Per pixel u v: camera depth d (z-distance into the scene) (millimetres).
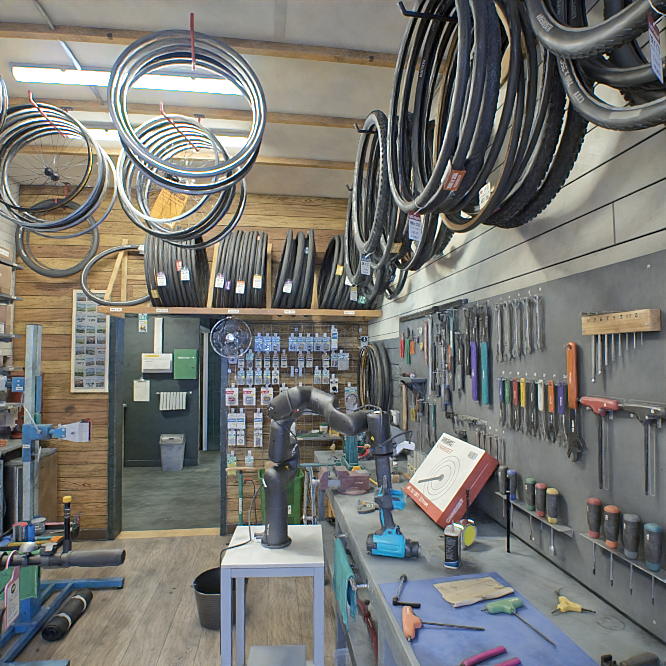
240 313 3305
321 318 3919
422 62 1525
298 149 3058
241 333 3583
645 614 969
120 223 3717
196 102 2472
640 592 985
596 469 1138
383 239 2330
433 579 1248
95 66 2138
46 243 3623
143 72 1840
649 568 923
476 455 1648
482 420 1762
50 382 3578
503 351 1616
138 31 1899
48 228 2195
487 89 1072
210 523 3979
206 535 3708
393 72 2210
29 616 2321
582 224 1224
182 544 3521
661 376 945
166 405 6022
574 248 1258
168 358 6032
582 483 1190
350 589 1438
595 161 1170
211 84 2227
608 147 1122
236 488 3755
